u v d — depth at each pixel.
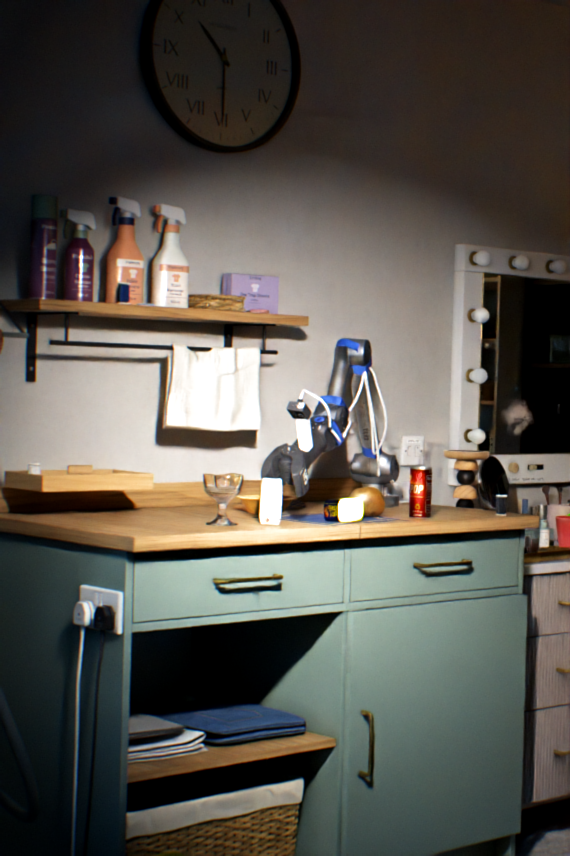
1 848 3.698
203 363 4.046
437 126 4.801
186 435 4.205
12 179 3.832
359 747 3.829
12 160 3.830
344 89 4.544
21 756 3.418
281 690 3.954
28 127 3.857
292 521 3.813
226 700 4.098
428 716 3.986
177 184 4.160
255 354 4.153
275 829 3.791
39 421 3.902
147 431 4.120
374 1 4.612
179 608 3.479
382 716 3.878
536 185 5.113
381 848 3.889
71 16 3.928
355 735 3.819
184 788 4.041
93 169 3.985
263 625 4.002
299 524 3.740
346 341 4.115
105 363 4.027
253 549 3.614
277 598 3.667
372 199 4.630
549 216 5.160
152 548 3.378
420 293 4.774
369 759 3.807
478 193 4.931
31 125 3.862
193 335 4.210
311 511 4.118
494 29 4.957
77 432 3.977
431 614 3.982
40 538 3.601
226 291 4.203
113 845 3.401
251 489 4.314
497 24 4.966
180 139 4.162
